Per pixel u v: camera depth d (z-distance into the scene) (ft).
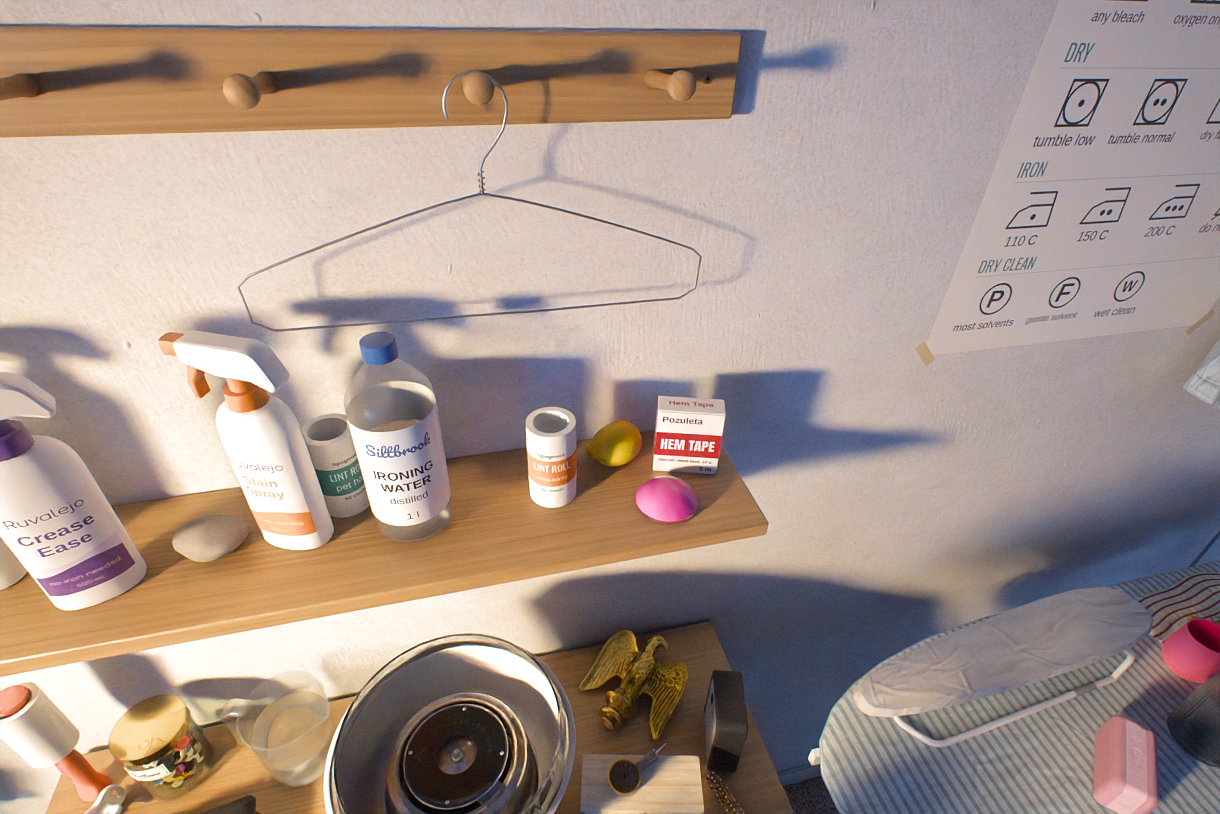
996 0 2.014
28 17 1.468
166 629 1.869
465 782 2.301
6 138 1.586
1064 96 2.270
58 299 1.829
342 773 2.341
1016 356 3.029
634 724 3.112
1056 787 2.763
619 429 2.421
